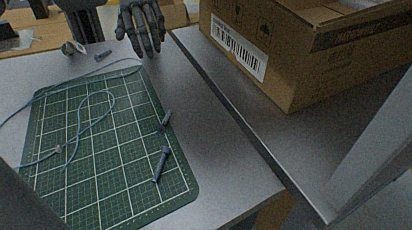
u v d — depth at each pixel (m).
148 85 0.582
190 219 0.338
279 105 0.534
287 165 0.419
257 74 0.585
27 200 0.089
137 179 0.382
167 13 2.049
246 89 0.593
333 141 0.467
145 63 0.668
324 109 0.543
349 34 0.444
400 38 0.580
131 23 0.387
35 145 0.427
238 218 0.352
